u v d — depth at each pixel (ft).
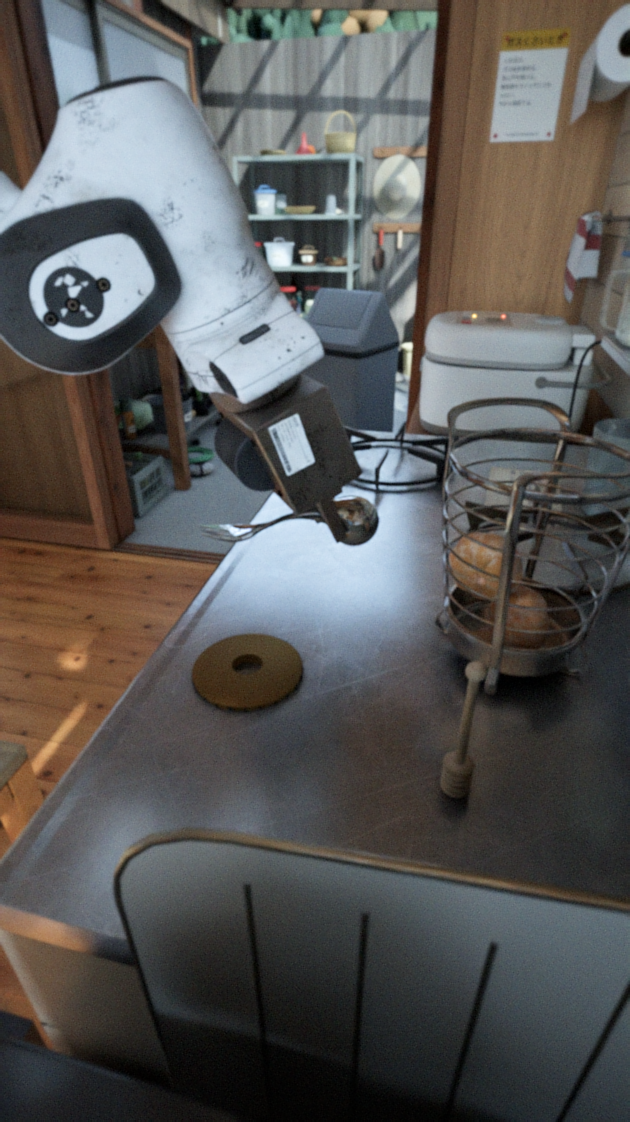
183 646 1.790
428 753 1.431
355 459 1.493
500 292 5.346
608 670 1.686
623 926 0.598
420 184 14.184
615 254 4.234
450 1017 0.767
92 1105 0.856
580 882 1.153
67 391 6.604
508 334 3.507
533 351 3.505
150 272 1.131
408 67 13.162
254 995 0.868
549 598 1.793
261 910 0.747
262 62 13.740
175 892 0.775
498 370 3.604
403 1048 0.840
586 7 4.314
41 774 4.571
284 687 1.595
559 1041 0.733
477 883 0.617
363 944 0.723
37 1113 0.849
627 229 3.981
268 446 1.379
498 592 1.424
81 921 1.095
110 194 1.094
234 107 14.304
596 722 1.515
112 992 1.198
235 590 2.055
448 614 1.666
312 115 14.015
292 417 1.370
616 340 2.547
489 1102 0.860
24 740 4.868
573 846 1.219
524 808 1.297
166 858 0.739
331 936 0.738
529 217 5.019
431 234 5.250
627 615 1.915
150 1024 1.233
